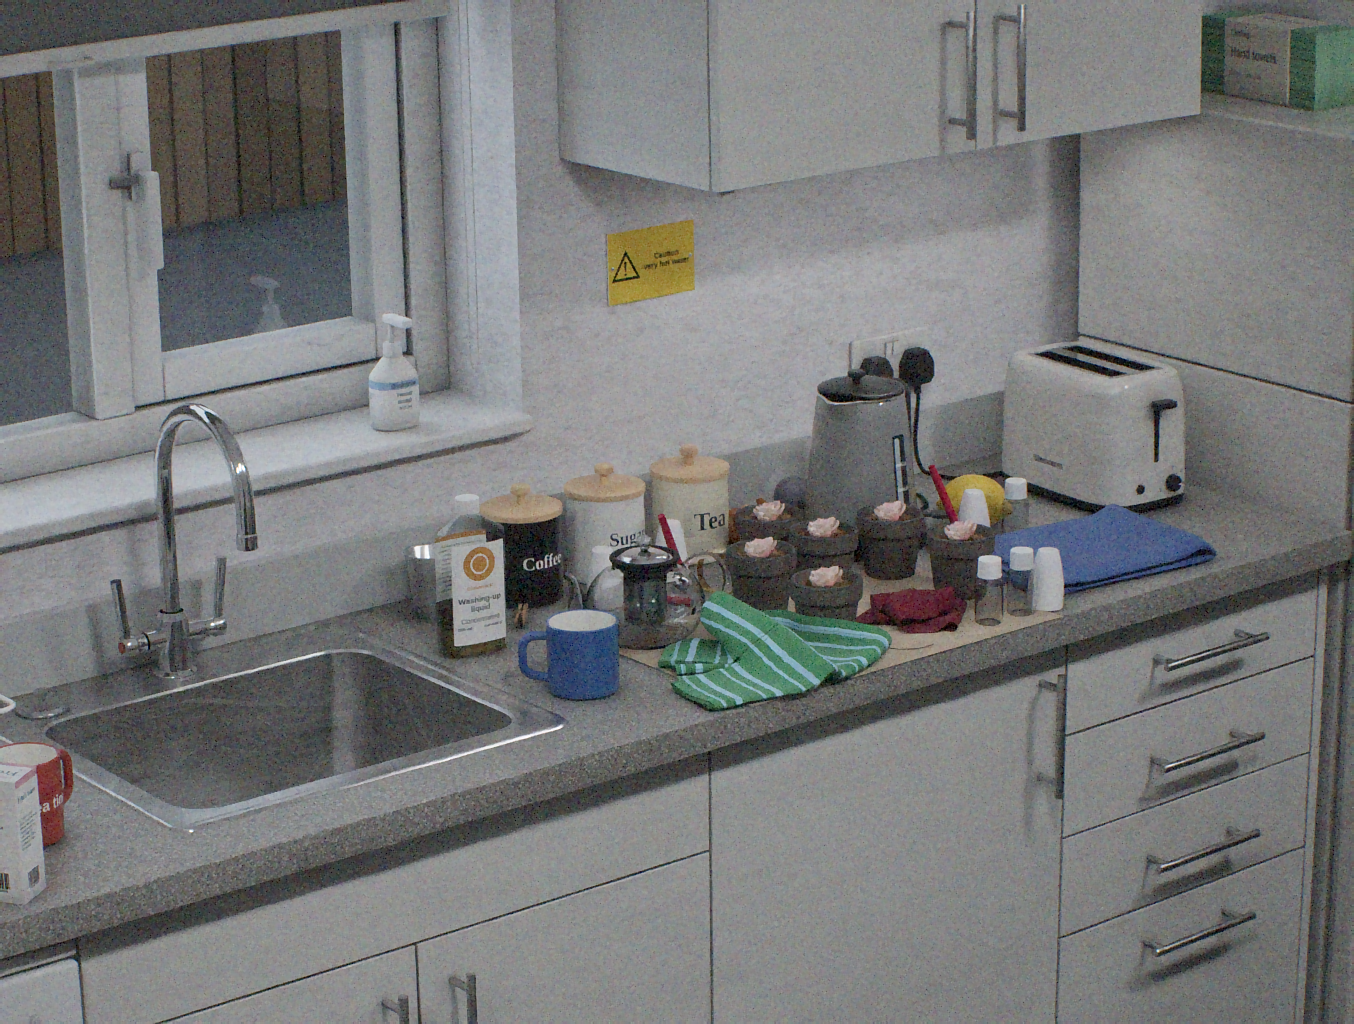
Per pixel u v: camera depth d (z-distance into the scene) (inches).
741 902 161.51
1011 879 172.79
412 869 148.86
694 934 160.17
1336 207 177.62
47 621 160.92
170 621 161.25
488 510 170.89
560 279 175.32
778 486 184.62
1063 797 171.13
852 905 166.17
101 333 167.10
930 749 166.75
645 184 177.13
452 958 151.52
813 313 186.49
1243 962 186.39
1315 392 181.92
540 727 154.27
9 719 157.48
